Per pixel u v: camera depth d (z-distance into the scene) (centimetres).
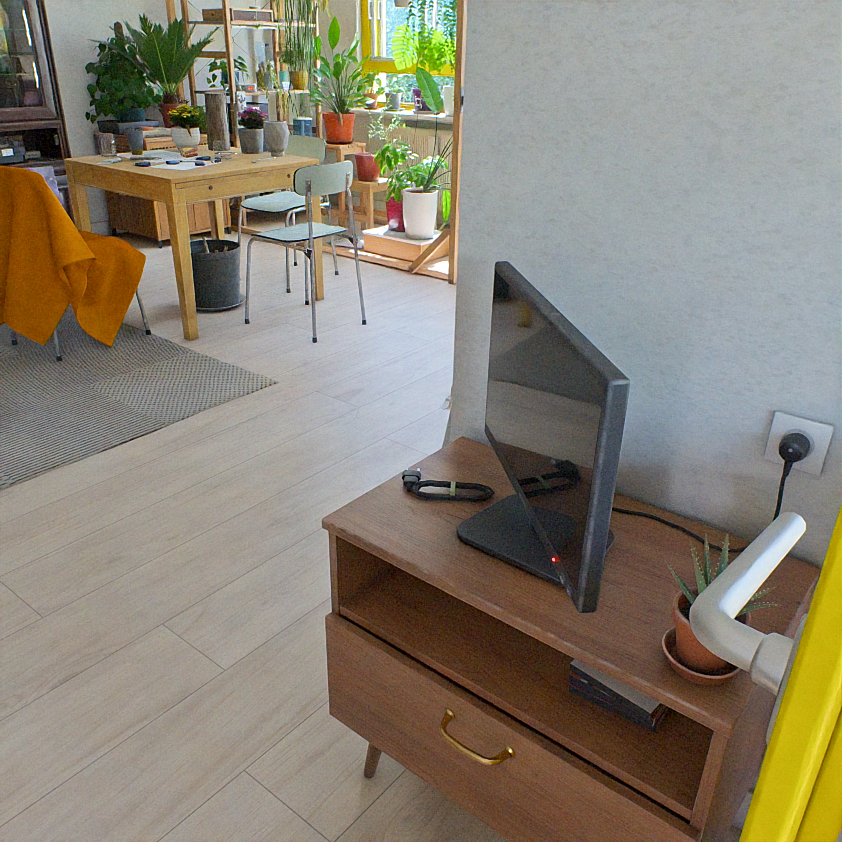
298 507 239.2
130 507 237.9
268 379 327.7
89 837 139.6
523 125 123.9
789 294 107.0
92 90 516.8
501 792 118.5
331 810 145.1
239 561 214.1
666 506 130.8
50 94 466.3
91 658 179.8
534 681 117.8
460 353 148.2
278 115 632.7
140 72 518.4
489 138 128.6
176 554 216.6
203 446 274.2
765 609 106.8
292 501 242.3
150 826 141.7
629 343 125.0
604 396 84.4
